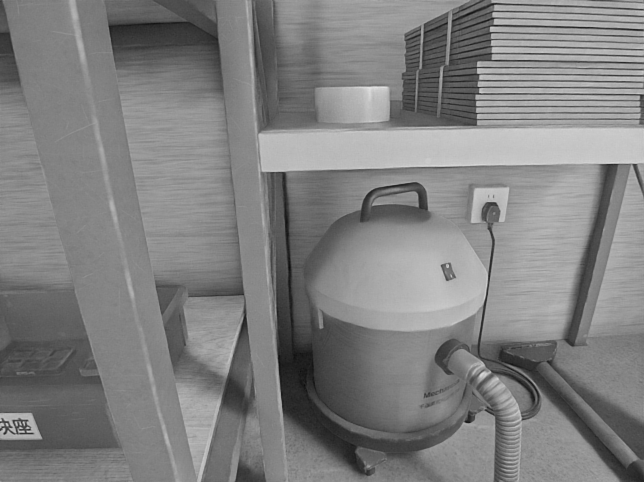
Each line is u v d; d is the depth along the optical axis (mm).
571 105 484
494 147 468
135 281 267
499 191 926
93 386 507
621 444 741
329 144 459
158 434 308
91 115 220
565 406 891
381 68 848
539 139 467
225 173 916
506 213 983
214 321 873
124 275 257
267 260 510
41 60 208
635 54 459
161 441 311
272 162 463
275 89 818
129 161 264
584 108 482
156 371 296
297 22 808
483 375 605
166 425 309
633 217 1003
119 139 250
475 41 488
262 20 770
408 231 667
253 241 497
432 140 462
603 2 439
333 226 752
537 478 725
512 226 996
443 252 650
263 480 742
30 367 704
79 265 253
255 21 586
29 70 210
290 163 465
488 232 999
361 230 690
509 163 476
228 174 917
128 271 258
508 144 468
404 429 722
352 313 644
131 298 264
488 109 478
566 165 944
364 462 708
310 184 934
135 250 269
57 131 222
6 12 199
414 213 730
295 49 827
